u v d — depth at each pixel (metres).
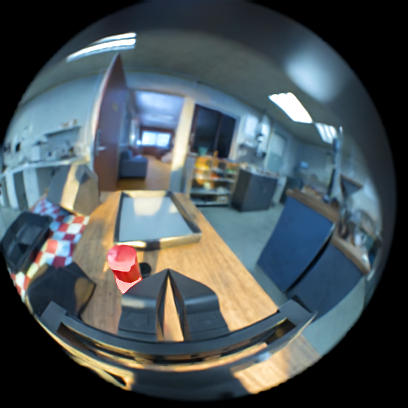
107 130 1.064
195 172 2.476
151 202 0.472
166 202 0.497
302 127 2.248
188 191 2.255
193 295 0.057
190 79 1.612
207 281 0.218
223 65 1.139
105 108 0.810
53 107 0.726
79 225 0.255
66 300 0.071
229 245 1.603
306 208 0.831
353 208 1.635
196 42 0.688
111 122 1.130
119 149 2.824
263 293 0.191
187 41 0.673
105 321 0.090
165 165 6.307
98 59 0.605
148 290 0.058
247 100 2.177
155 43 0.663
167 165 6.395
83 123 1.277
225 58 0.955
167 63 1.199
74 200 0.228
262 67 0.903
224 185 2.875
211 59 1.038
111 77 0.618
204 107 2.033
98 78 0.983
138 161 3.097
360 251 0.302
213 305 0.052
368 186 1.000
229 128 2.460
